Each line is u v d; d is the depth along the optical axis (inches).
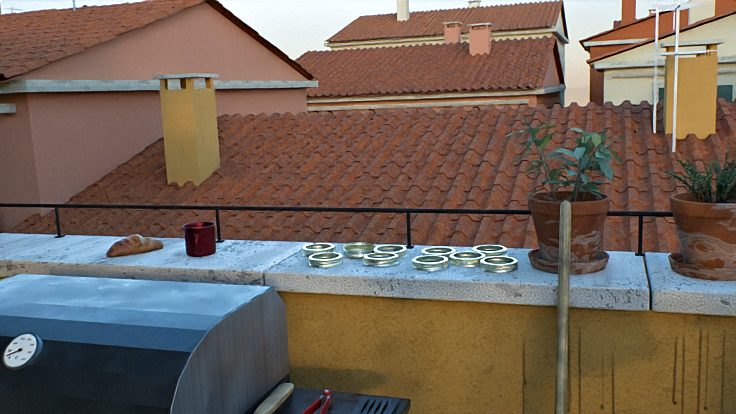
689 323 56.43
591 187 62.17
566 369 55.64
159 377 44.20
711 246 57.61
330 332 66.66
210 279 68.70
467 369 62.97
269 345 55.47
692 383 57.13
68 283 59.84
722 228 56.74
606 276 59.98
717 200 58.19
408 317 63.92
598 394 59.66
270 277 66.58
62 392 45.68
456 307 62.33
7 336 49.82
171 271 69.97
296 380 68.70
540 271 62.45
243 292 54.80
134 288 57.33
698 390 57.07
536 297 58.95
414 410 65.27
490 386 62.56
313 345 67.47
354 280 63.91
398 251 69.26
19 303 54.50
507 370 61.82
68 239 86.42
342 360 66.76
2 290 58.48
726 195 61.74
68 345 47.90
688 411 57.59
